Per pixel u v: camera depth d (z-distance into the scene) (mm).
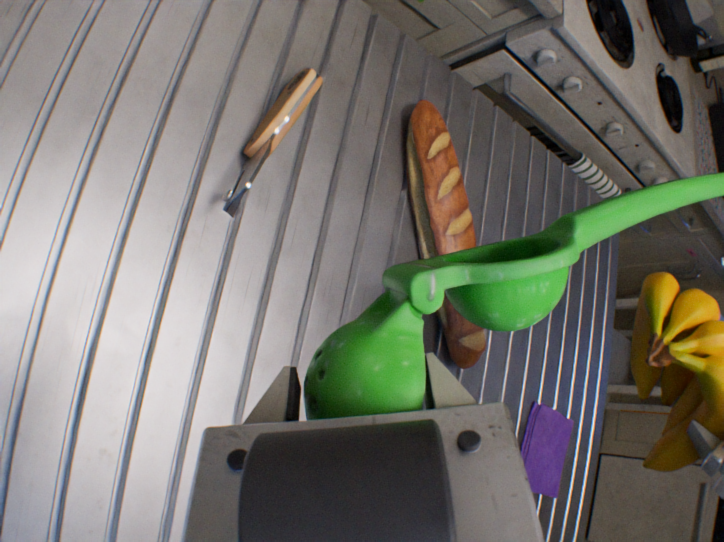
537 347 824
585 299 937
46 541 369
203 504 125
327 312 572
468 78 1162
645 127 1186
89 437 405
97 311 431
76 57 414
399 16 1087
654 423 2402
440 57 1196
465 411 143
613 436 2535
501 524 115
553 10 935
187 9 484
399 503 100
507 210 796
